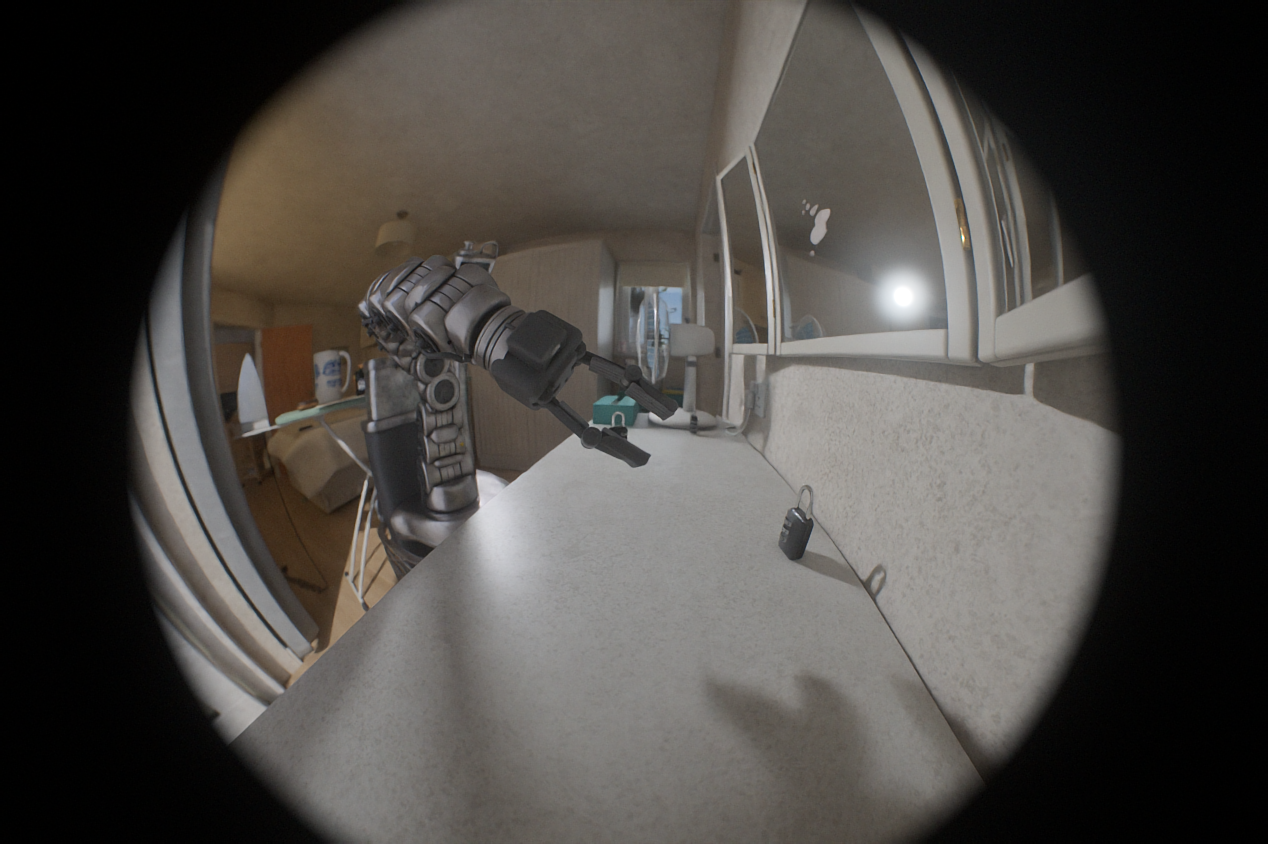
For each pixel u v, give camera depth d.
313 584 0.637
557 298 2.029
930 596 0.101
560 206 1.721
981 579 0.057
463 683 0.115
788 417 0.514
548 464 0.549
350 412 1.952
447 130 0.529
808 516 0.247
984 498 0.070
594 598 0.225
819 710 0.086
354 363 2.926
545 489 0.441
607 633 0.186
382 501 0.587
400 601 0.168
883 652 0.106
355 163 0.423
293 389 1.653
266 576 0.269
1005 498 0.052
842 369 0.300
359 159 0.415
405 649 0.122
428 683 0.103
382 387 0.538
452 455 0.612
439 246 1.949
